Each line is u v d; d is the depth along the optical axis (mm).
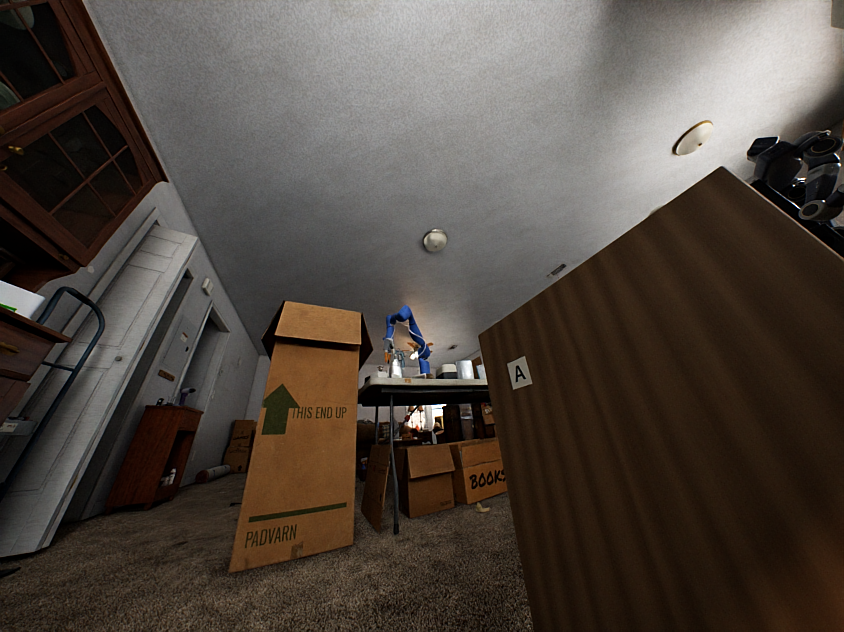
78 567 774
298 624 523
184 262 1733
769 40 1345
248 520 837
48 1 671
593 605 152
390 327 1955
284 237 2539
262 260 2805
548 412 215
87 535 1080
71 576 714
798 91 1604
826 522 82
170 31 1132
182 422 1900
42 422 925
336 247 2768
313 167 1922
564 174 2178
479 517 1144
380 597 614
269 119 1574
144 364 1841
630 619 133
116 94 964
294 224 2406
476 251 3071
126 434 1665
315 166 1917
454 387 1593
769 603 91
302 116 1590
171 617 542
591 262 198
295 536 879
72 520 1293
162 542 1008
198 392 3044
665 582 122
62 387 1096
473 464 1512
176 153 1658
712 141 1940
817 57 1421
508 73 1485
